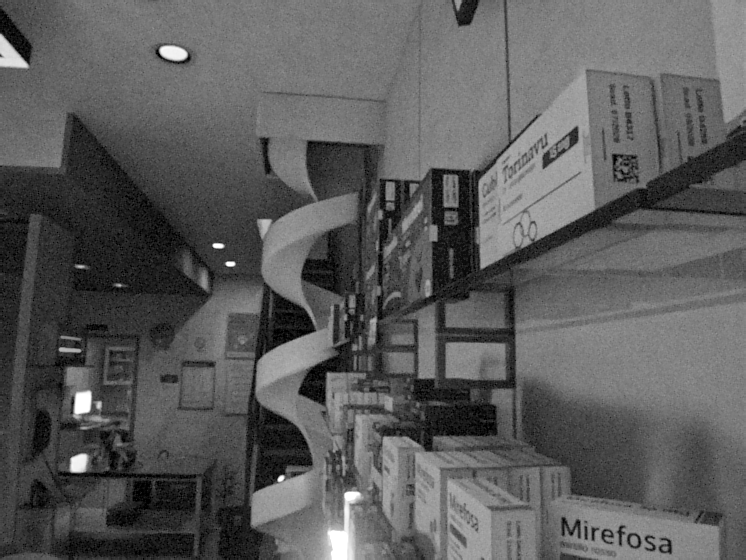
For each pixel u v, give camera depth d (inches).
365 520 41.91
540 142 10.36
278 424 197.22
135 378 263.31
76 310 264.34
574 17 27.62
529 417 31.48
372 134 92.26
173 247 185.38
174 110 98.04
